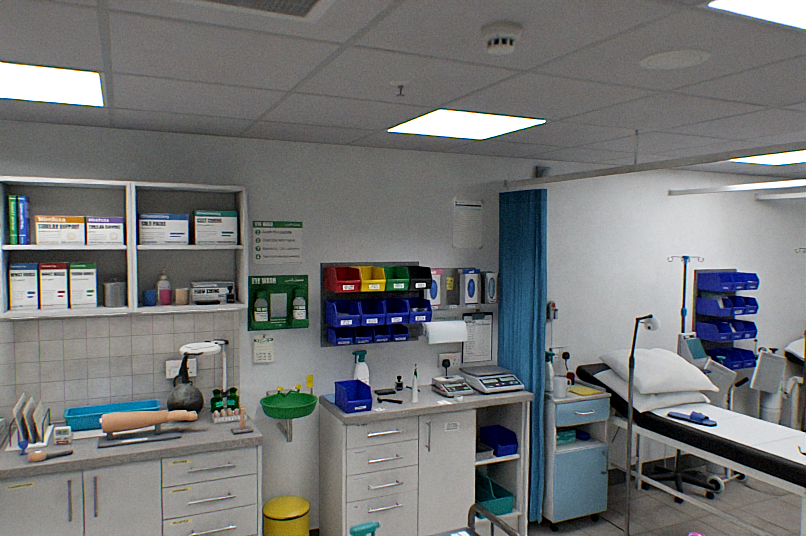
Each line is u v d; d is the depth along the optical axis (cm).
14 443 260.5
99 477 252.0
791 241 519.2
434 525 338.8
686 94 219.7
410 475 330.6
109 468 253.4
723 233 483.1
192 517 268.7
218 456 271.9
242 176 324.1
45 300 273.9
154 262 305.3
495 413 388.3
